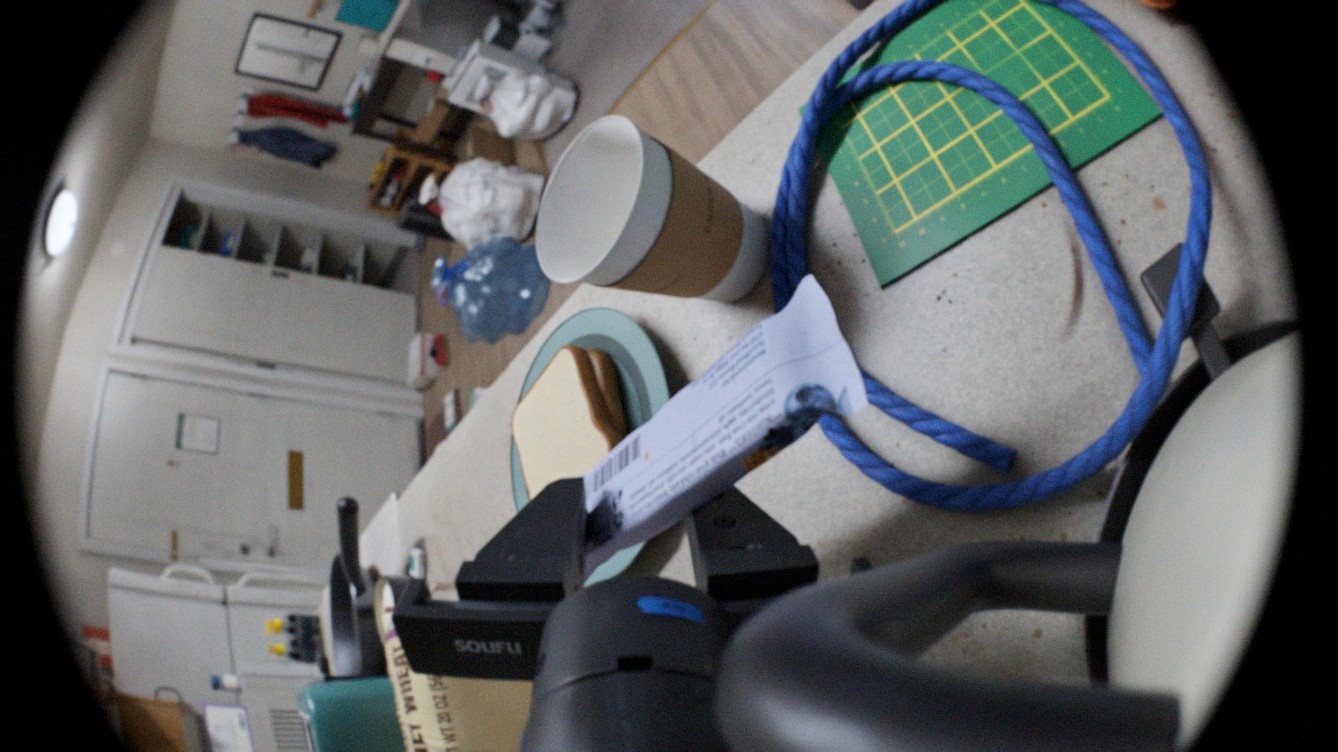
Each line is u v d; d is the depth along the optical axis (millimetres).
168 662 1126
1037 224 215
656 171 262
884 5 283
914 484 240
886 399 257
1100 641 154
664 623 134
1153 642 53
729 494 228
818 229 310
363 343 3312
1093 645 154
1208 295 124
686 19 1958
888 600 94
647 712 105
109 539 1680
